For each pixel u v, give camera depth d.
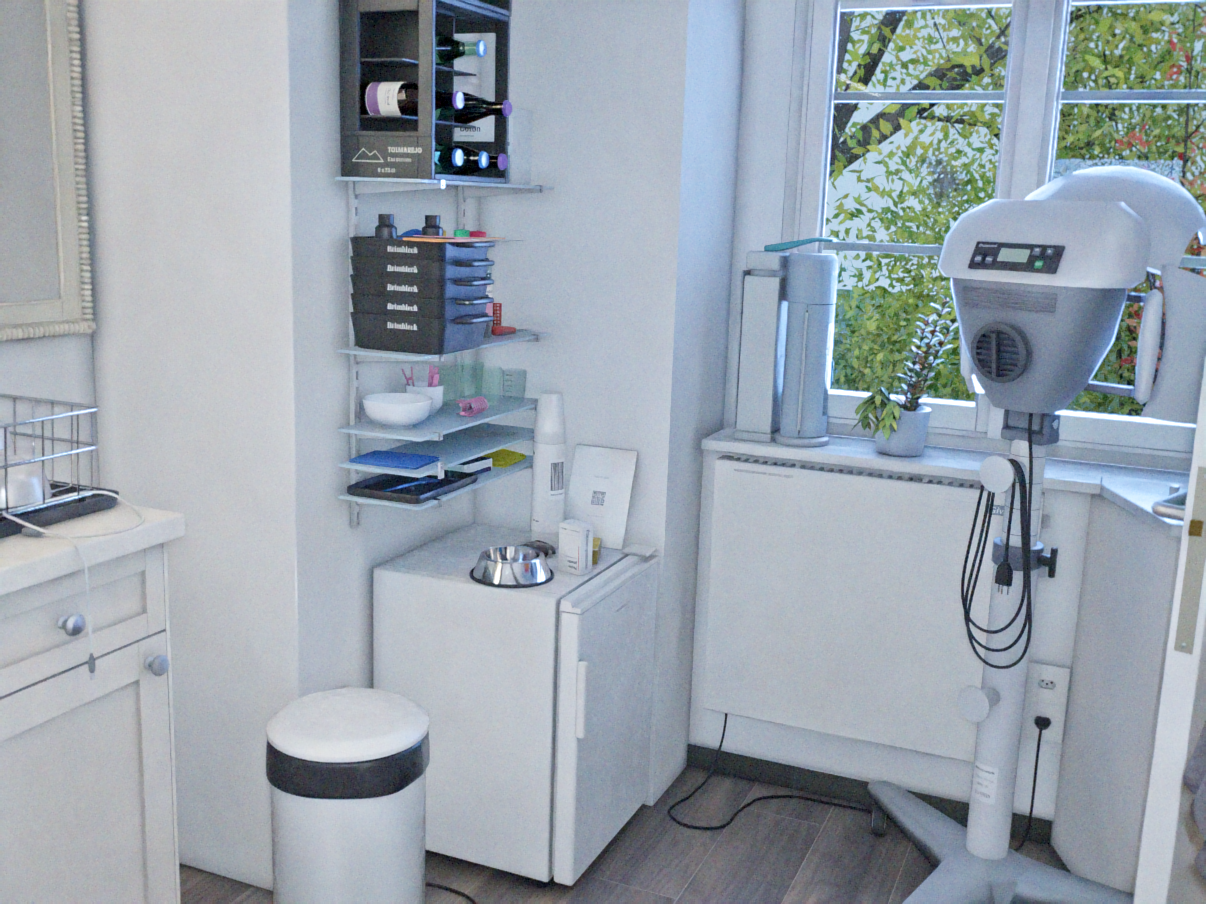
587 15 2.667
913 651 2.775
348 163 2.312
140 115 2.319
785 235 2.979
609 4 2.643
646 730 2.835
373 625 2.603
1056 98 2.690
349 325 2.424
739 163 2.994
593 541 2.704
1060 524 2.694
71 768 1.829
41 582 1.706
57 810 1.813
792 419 2.850
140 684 1.932
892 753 2.936
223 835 2.549
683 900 2.542
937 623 2.742
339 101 2.318
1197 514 1.501
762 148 2.966
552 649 2.437
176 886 2.064
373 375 2.523
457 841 2.610
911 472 2.725
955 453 2.838
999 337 2.173
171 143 2.301
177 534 1.942
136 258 2.382
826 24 2.840
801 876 2.649
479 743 2.545
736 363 2.895
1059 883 2.398
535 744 2.491
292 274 2.246
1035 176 2.704
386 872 2.130
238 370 2.329
